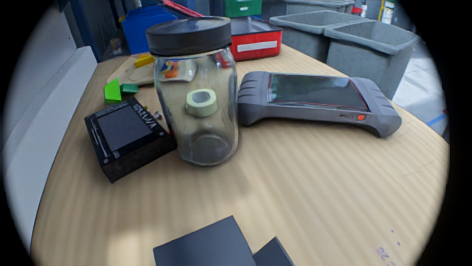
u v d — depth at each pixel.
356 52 0.623
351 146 0.245
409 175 0.204
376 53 0.574
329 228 0.170
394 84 0.749
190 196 0.206
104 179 0.229
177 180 0.222
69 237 0.174
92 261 0.158
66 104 0.328
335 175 0.213
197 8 2.748
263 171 0.224
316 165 0.226
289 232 0.171
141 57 0.490
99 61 0.644
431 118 1.641
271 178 0.216
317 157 0.235
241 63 0.476
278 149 0.249
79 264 0.155
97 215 0.193
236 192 0.206
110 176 0.216
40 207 0.200
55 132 0.275
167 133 0.240
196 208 0.195
